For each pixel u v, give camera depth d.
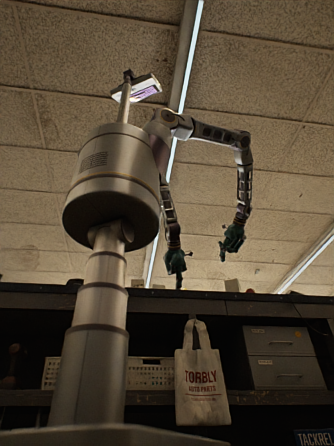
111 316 0.752
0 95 2.423
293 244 4.204
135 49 2.180
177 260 1.644
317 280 5.071
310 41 2.167
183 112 2.581
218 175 3.157
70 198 0.945
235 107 2.556
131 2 1.959
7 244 4.037
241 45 2.176
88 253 4.249
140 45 2.160
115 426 0.345
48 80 2.339
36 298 1.500
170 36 2.120
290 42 2.169
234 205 3.534
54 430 0.353
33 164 2.982
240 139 1.537
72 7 1.972
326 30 2.114
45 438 0.350
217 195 3.392
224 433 1.803
